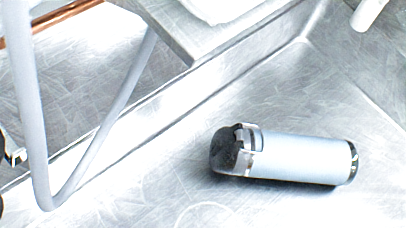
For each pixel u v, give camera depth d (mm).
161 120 980
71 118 815
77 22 827
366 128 1188
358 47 1208
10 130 773
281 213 999
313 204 1032
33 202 805
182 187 967
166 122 1007
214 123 1070
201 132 1048
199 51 452
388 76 1188
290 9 1117
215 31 471
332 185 1071
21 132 777
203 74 983
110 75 882
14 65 336
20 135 774
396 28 1188
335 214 1034
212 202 968
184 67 939
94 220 884
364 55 1206
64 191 640
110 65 893
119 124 850
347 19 1199
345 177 1025
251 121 1101
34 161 445
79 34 854
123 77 887
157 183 957
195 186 976
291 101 1166
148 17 463
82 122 816
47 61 839
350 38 1213
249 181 1017
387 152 1166
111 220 893
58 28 800
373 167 1130
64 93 836
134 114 869
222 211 964
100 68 884
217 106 1096
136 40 941
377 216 1061
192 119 1059
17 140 768
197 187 976
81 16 823
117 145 902
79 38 862
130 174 951
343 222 1029
